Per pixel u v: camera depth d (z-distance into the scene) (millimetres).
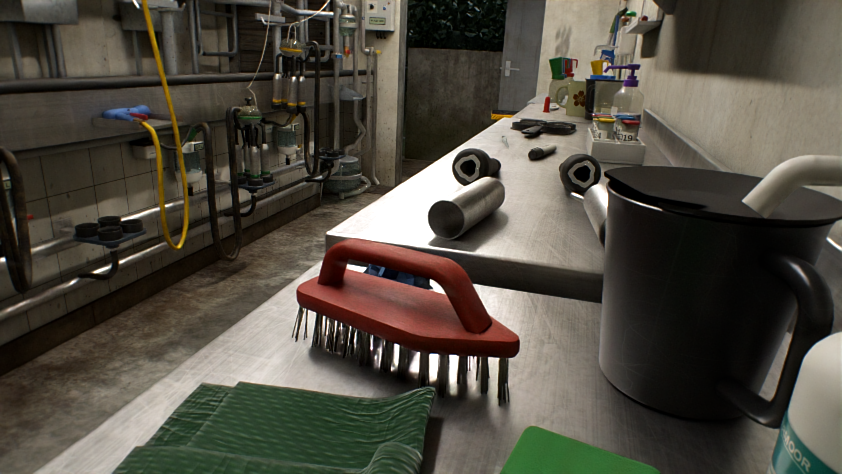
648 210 306
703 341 312
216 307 2375
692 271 300
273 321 430
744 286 294
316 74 2905
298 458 283
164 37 2307
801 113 529
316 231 3434
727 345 310
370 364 378
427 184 823
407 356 378
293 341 402
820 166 156
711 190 376
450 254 551
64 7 3031
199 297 2461
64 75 3278
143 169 2318
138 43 3772
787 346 432
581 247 577
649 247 313
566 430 320
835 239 404
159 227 2454
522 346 412
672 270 306
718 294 299
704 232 290
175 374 355
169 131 2361
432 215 593
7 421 1612
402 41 4361
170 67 2346
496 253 546
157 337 2111
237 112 2718
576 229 638
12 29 2939
